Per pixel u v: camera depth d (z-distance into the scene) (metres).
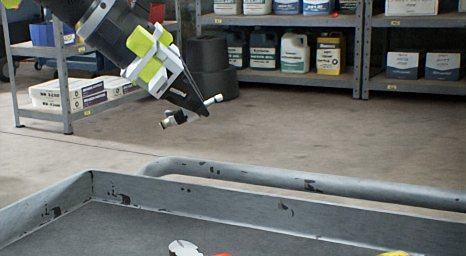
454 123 4.254
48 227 0.846
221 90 5.103
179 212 0.859
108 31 0.780
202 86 5.092
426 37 5.022
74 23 0.793
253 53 5.422
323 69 5.151
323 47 5.106
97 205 0.903
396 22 4.645
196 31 6.048
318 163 3.746
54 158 4.121
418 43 5.062
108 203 0.907
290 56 5.217
